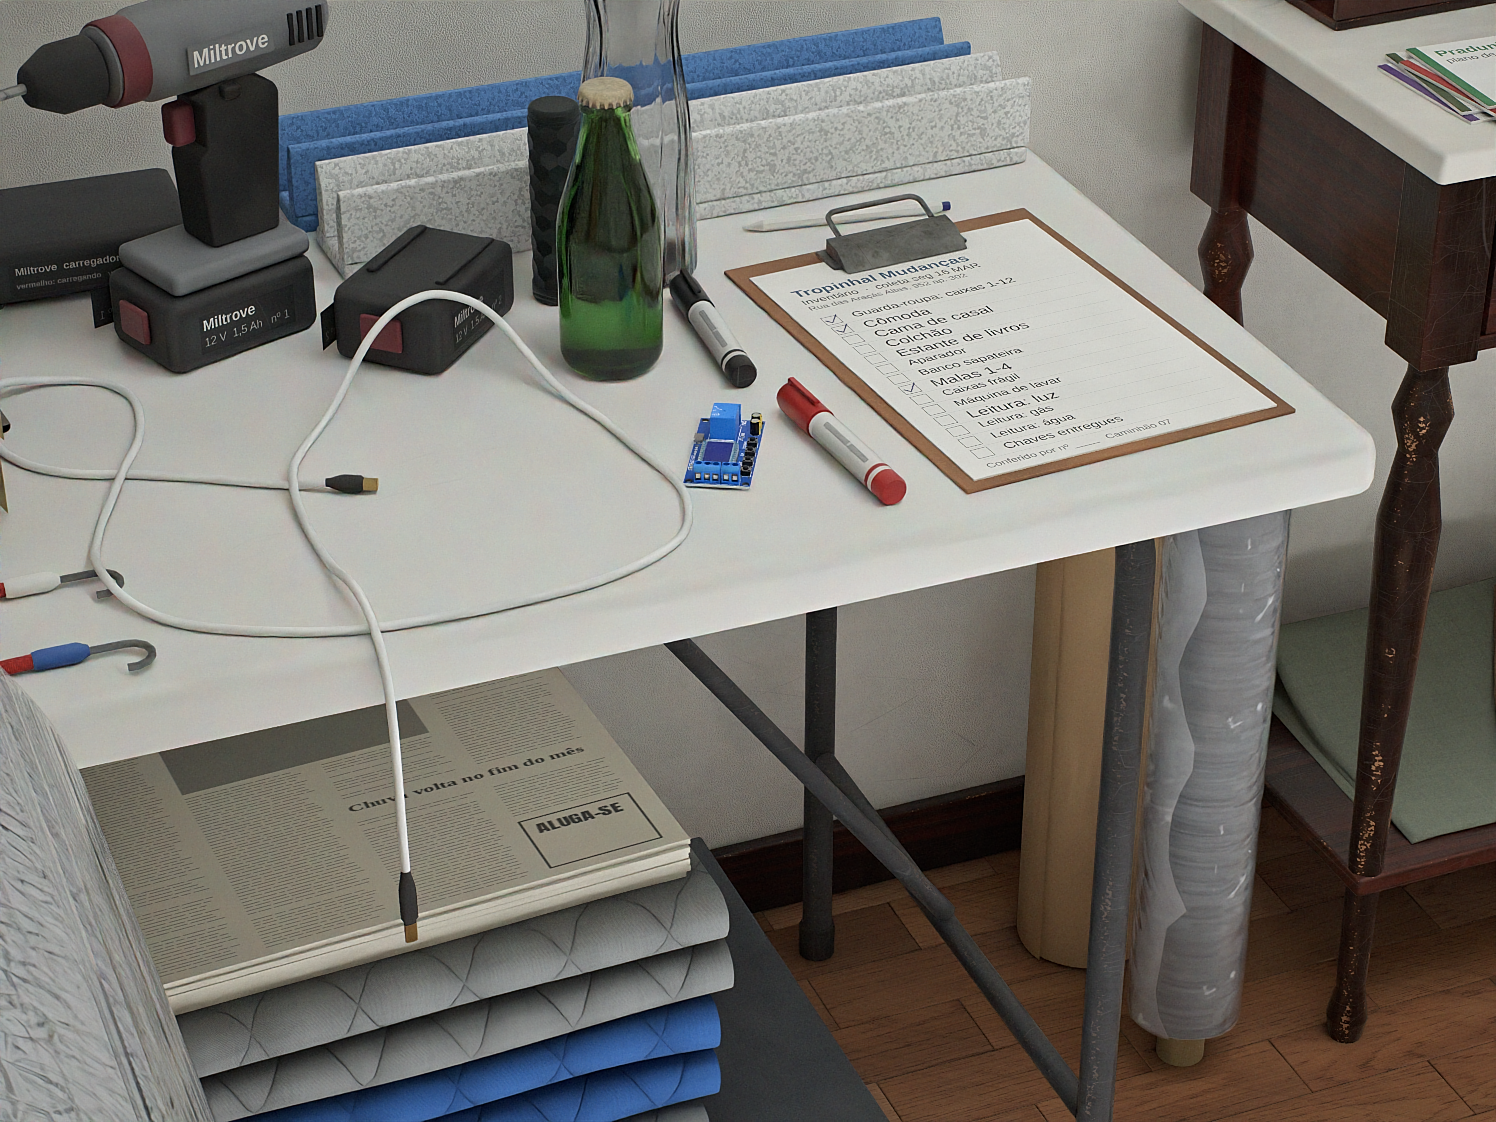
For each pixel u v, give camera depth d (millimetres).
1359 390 2674
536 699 2174
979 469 1828
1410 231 2176
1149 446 1855
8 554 1753
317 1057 1959
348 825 2047
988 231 2108
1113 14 2396
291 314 1973
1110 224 2127
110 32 1833
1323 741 2593
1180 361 1945
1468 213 2147
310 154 2085
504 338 1981
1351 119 2180
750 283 2042
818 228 2122
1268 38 2265
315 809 2062
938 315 2000
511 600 1701
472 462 1843
